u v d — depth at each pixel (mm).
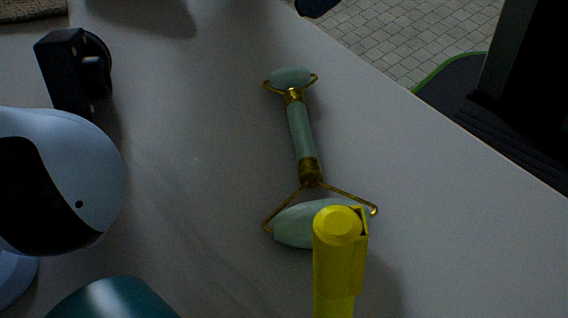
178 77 422
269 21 460
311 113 393
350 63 424
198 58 435
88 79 361
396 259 318
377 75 415
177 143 380
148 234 335
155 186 358
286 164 365
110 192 273
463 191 346
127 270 321
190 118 395
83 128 272
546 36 1046
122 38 453
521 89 1150
